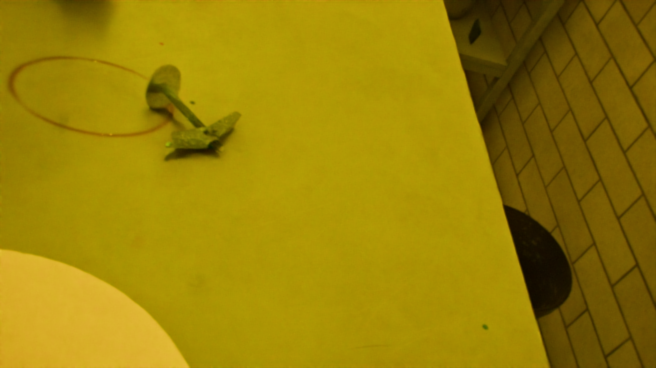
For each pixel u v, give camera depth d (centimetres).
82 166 33.7
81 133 35.1
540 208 178.0
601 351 147.1
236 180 36.5
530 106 191.8
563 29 184.0
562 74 180.4
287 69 44.2
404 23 52.9
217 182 36.0
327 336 32.0
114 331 23.9
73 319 23.7
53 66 37.5
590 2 175.0
